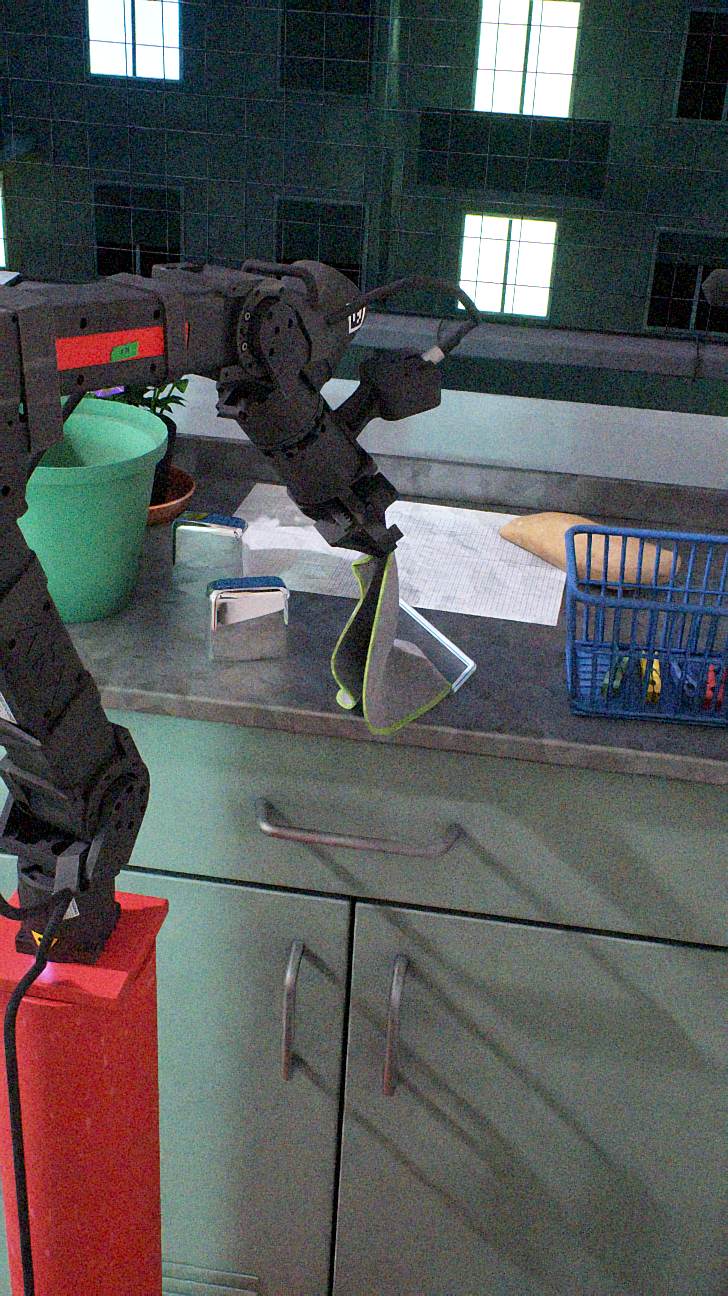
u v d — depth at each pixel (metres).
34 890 0.941
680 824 1.185
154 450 1.232
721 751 1.154
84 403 1.334
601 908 1.233
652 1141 1.340
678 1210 1.374
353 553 1.439
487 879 1.237
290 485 1.041
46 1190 1.026
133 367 0.837
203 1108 1.406
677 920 1.227
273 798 1.233
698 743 1.162
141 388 1.430
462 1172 1.393
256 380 0.954
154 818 1.261
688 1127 1.326
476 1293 1.464
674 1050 1.289
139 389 1.430
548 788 1.188
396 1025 1.271
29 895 0.946
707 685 1.216
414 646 1.247
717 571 1.447
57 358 0.785
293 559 1.420
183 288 0.877
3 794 1.273
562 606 1.362
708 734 1.175
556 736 1.161
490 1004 1.297
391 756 1.197
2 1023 0.973
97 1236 1.049
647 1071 1.304
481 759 1.185
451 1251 1.443
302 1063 1.361
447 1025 1.315
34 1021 0.955
